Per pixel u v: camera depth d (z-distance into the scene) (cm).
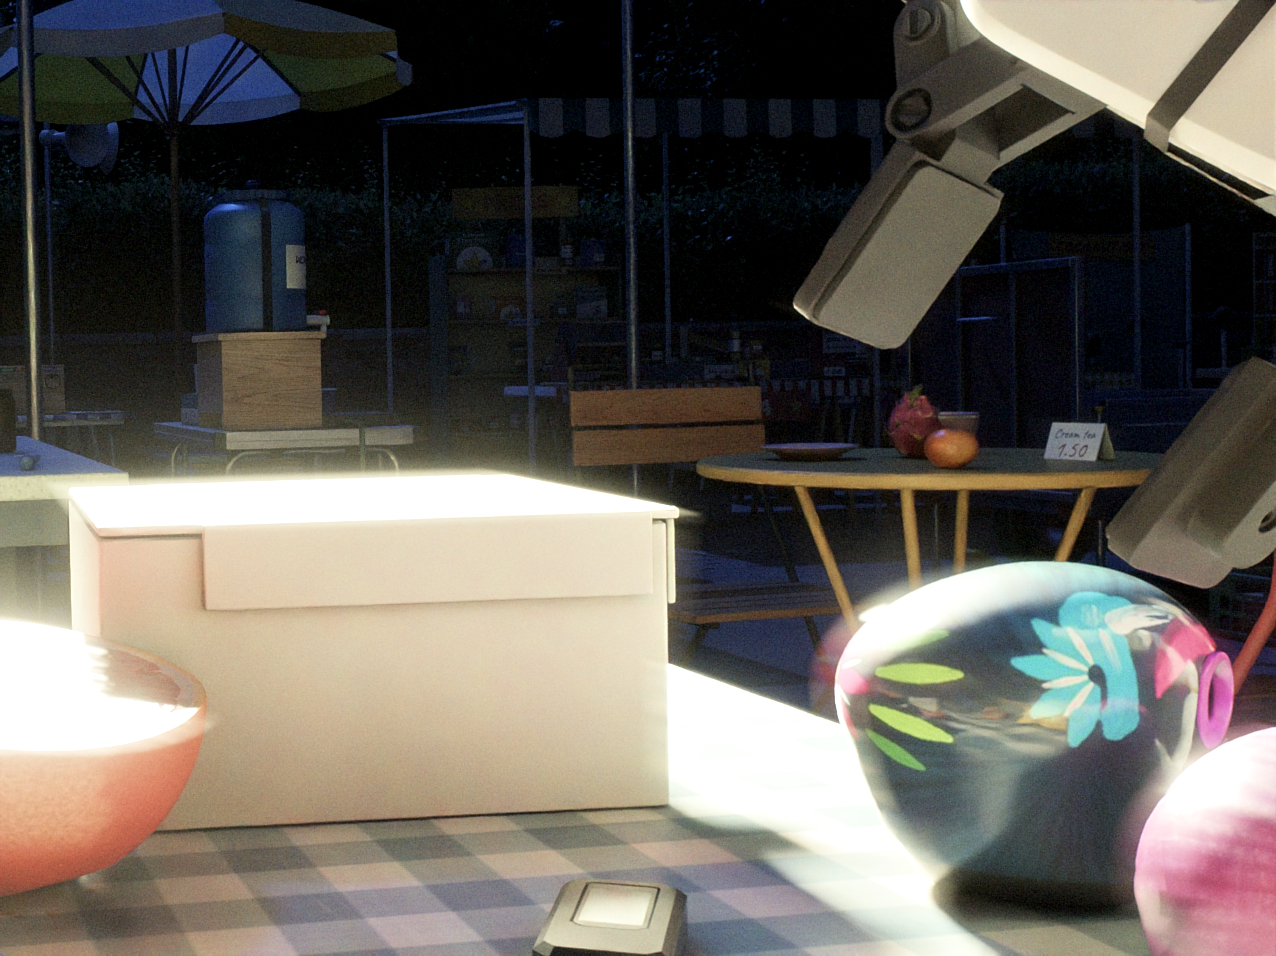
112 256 1157.5
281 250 432.2
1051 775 40.0
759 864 46.3
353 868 46.8
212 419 456.9
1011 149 36.2
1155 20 30.3
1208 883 32.8
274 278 431.6
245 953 40.2
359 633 51.1
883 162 36.6
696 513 894.9
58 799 40.7
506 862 47.0
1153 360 1184.9
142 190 1168.5
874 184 35.7
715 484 1185.6
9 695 44.3
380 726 51.3
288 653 50.9
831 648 520.7
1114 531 30.3
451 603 51.4
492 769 51.7
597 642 51.9
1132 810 39.9
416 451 1148.9
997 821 41.0
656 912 38.7
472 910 42.9
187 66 801.3
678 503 892.3
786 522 915.2
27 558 718.3
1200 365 1248.0
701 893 43.9
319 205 1184.5
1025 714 40.0
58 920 42.9
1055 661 39.9
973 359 624.3
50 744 40.9
